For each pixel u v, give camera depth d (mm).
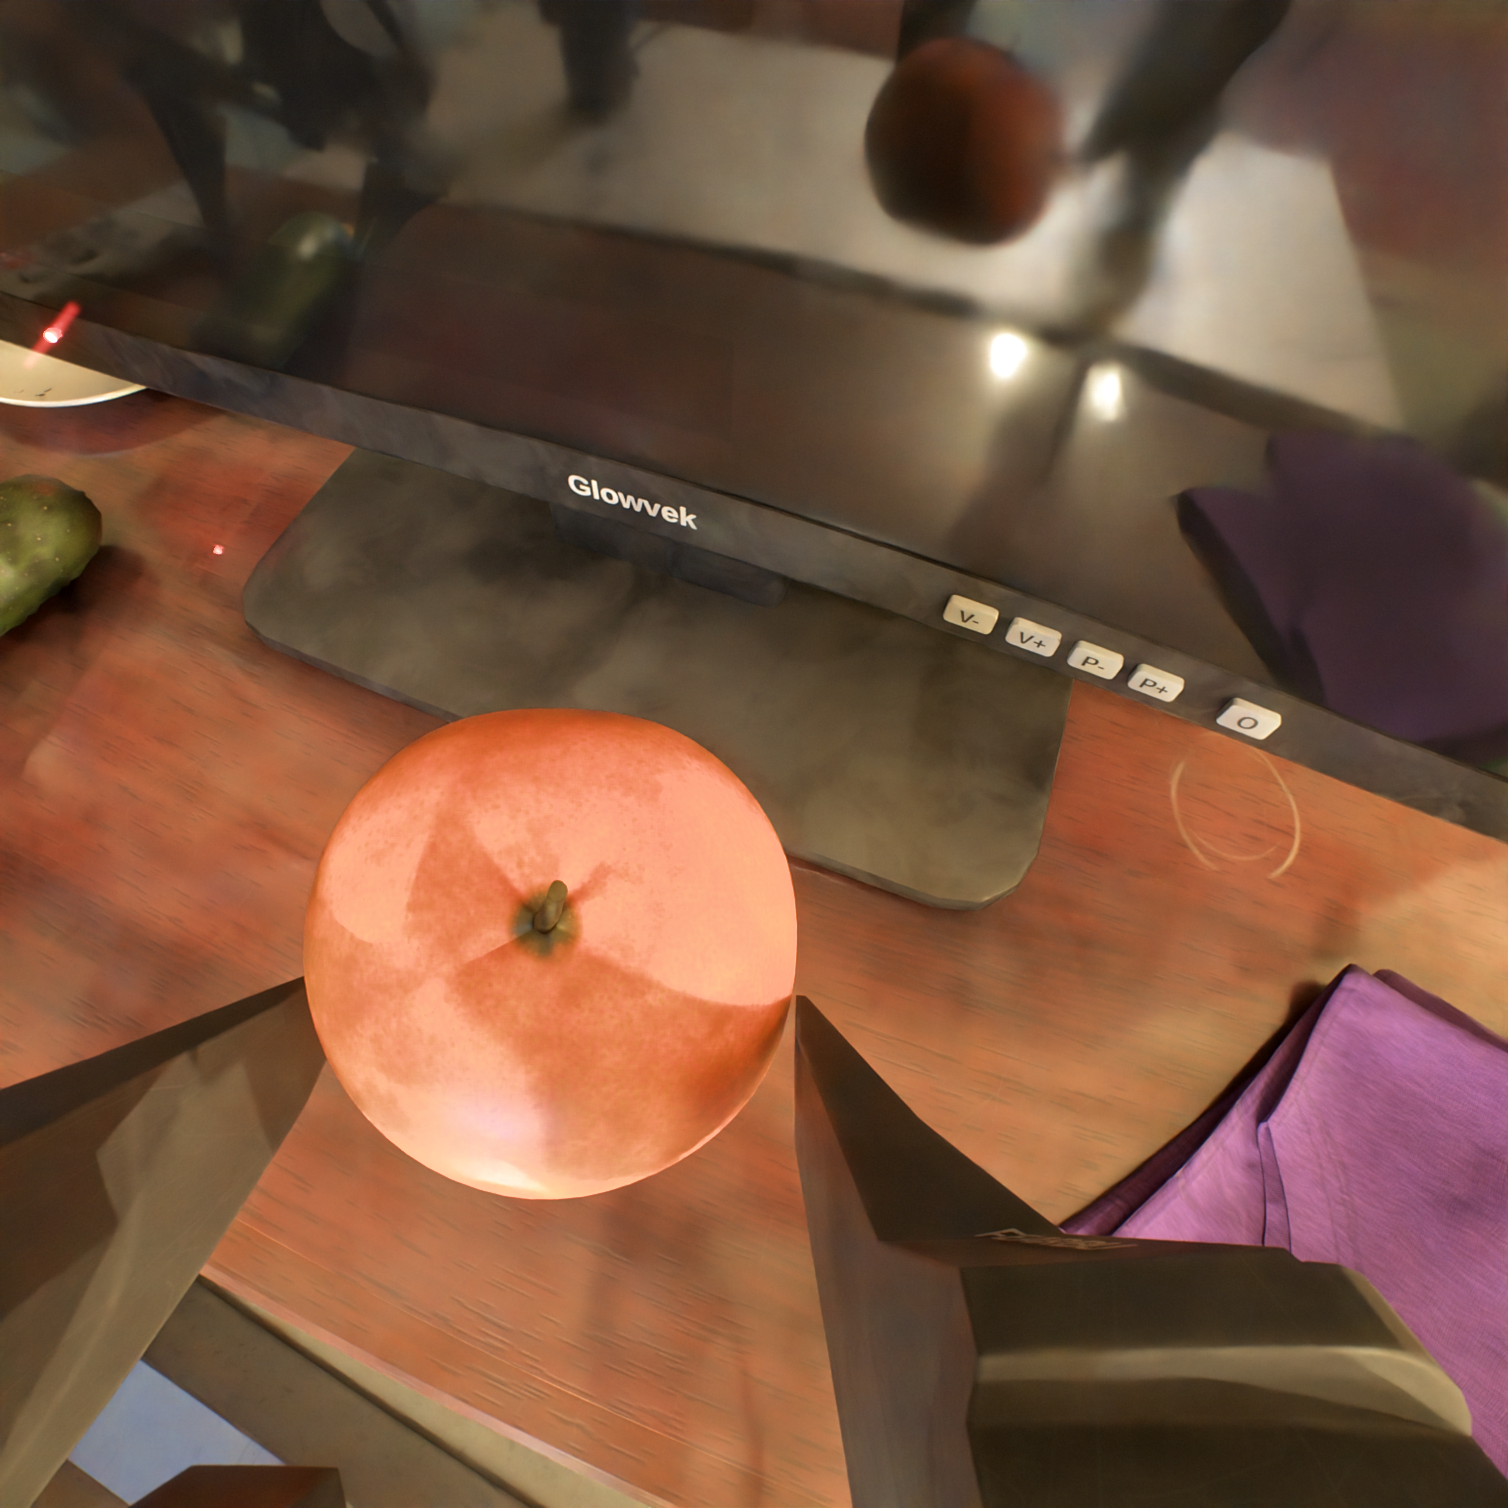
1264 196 123
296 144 182
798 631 308
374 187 186
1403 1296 201
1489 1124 219
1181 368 156
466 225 188
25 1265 69
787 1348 209
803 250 167
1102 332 157
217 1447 399
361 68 159
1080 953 271
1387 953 274
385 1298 208
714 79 140
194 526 341
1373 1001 246
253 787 282
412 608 304
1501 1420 185
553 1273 215
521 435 254
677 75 141
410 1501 415
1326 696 217
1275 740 240
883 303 171
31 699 293
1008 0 114
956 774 283
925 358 180
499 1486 469
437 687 288
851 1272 72
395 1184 223
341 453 365
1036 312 159
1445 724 206
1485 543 158
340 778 286
